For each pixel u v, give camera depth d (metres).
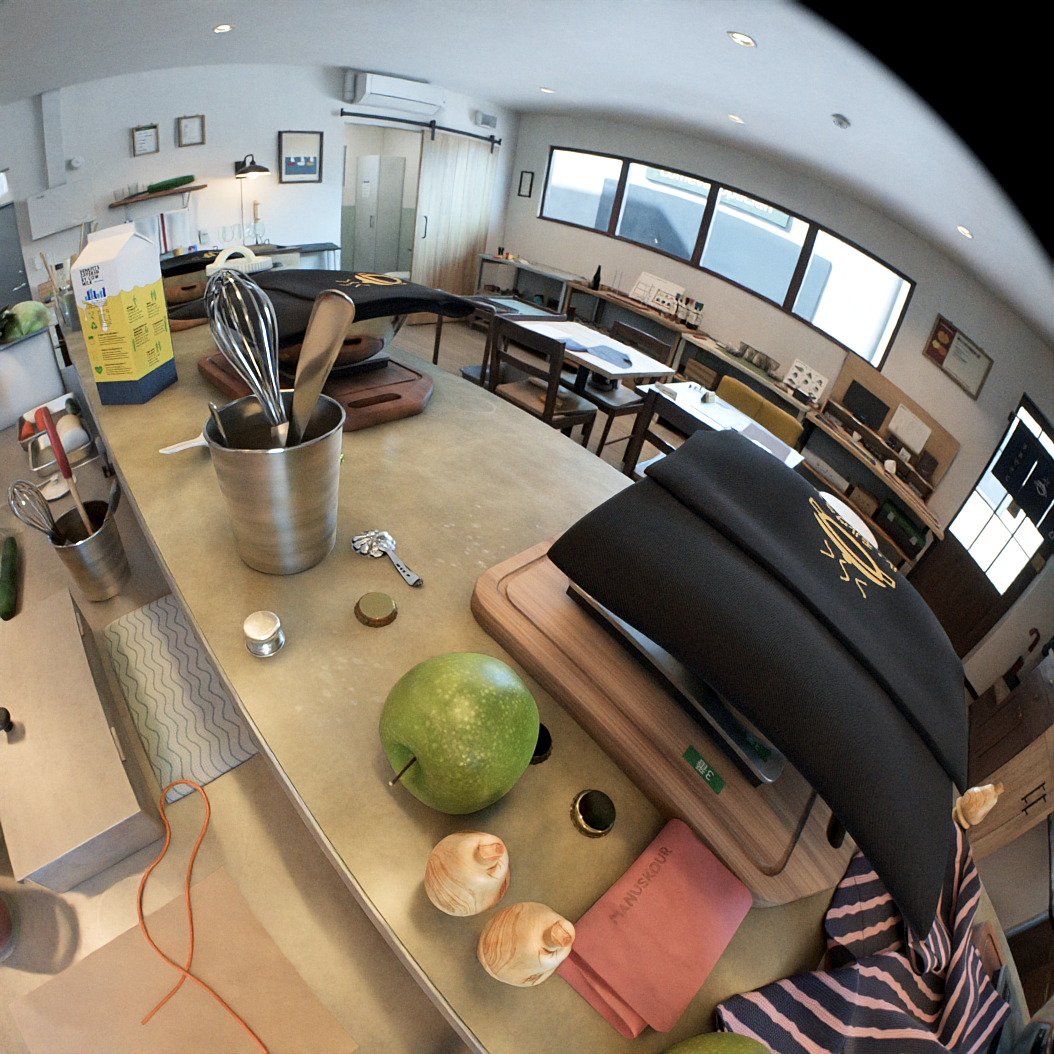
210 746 0.481
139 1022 0.324
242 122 1.664
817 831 0.235
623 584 0.186
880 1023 0.145
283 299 0.426
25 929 0.353
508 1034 0.194
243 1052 0.323
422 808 0.264
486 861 0.158
